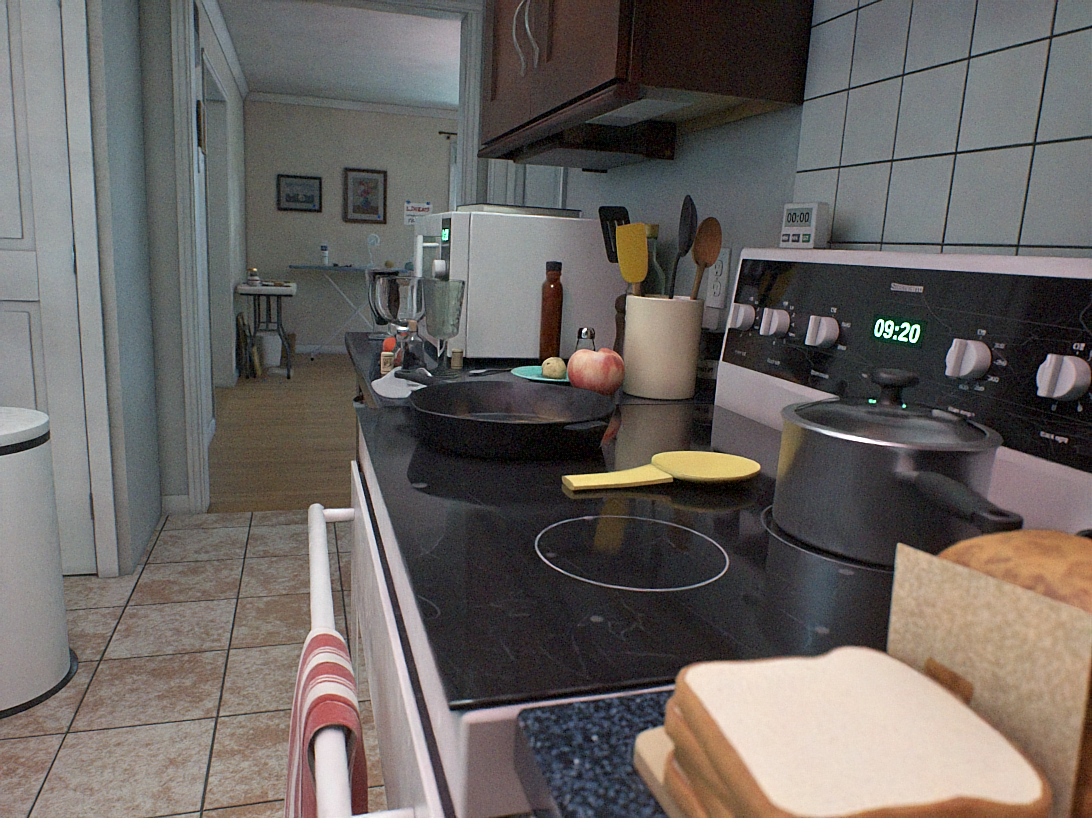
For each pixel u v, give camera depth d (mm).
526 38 1562
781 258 1125
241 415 4968
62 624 1944
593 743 381
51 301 2365
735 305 1174
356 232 7627
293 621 2350
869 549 619
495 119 1818
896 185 1023
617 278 1596
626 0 1108
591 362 1248
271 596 2505
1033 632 298
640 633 492
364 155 7496
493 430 852
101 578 2563
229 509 3256
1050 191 808
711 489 804
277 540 2968
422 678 539
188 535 2968
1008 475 739
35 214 2304
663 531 676
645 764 353
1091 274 677
